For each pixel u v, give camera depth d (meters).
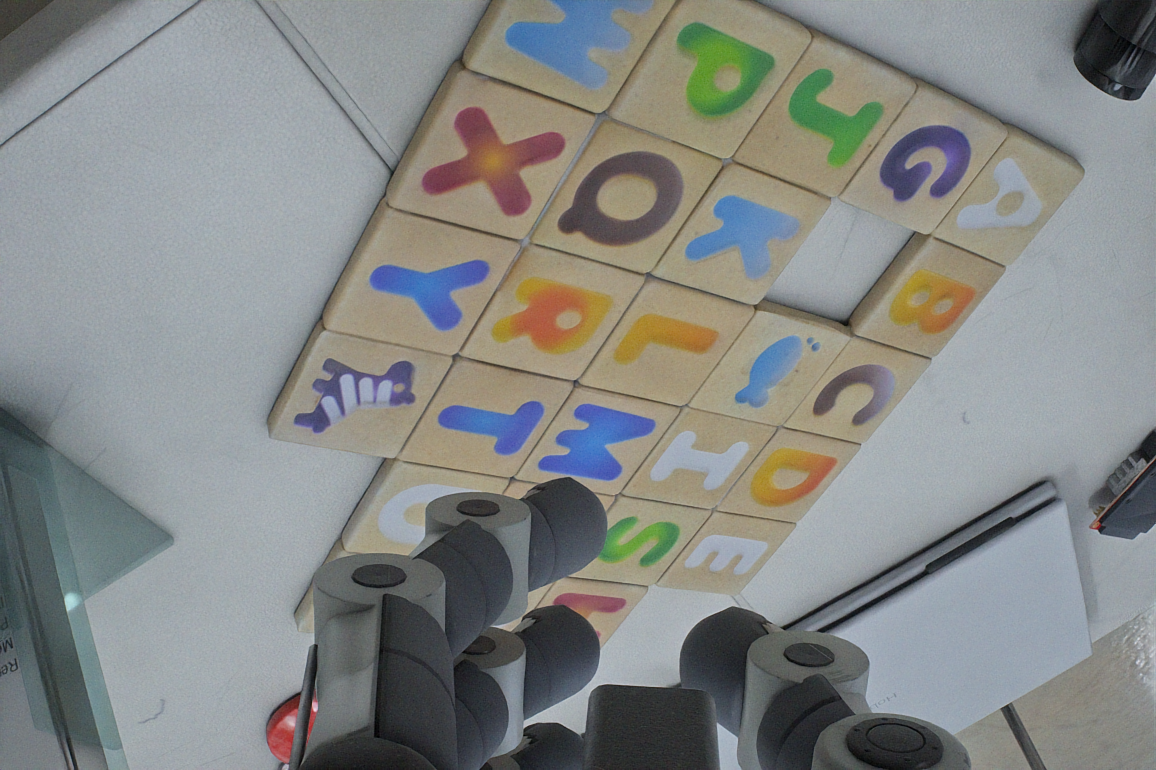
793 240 0.516
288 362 0.488
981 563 0.720
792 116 0.475
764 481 0.622
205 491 0.520
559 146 0.451
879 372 0.594
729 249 0.509
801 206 0.505
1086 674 2.845
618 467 0.580
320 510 0.549
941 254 0.549
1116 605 0.873
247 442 0.509
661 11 0.425
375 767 0.172
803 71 0.460
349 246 0.461
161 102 0.398
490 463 0.549
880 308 0.560
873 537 0.702
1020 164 0.528
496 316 0.494
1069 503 0.751
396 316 0.479
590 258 0.491
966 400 0.644
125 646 0.569
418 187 0.443
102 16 0.378
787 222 0.511
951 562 0.716
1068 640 0.834
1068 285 0.608
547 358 0.518
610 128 0.452
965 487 0.699
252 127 0.415
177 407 0.485
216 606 0.570
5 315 0.431
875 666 0.762
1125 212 0.585
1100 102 0.530
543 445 0.552
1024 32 0.490
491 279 0.481
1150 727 3.261
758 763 0.273
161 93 0.395
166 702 0.606
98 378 0.463
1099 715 3.056
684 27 0.431
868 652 0.747
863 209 0.517
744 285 0.524
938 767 0.229
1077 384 0.668
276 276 0.459
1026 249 0.580
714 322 0.534
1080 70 0.494
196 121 0.407
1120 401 0.694
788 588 0.709
